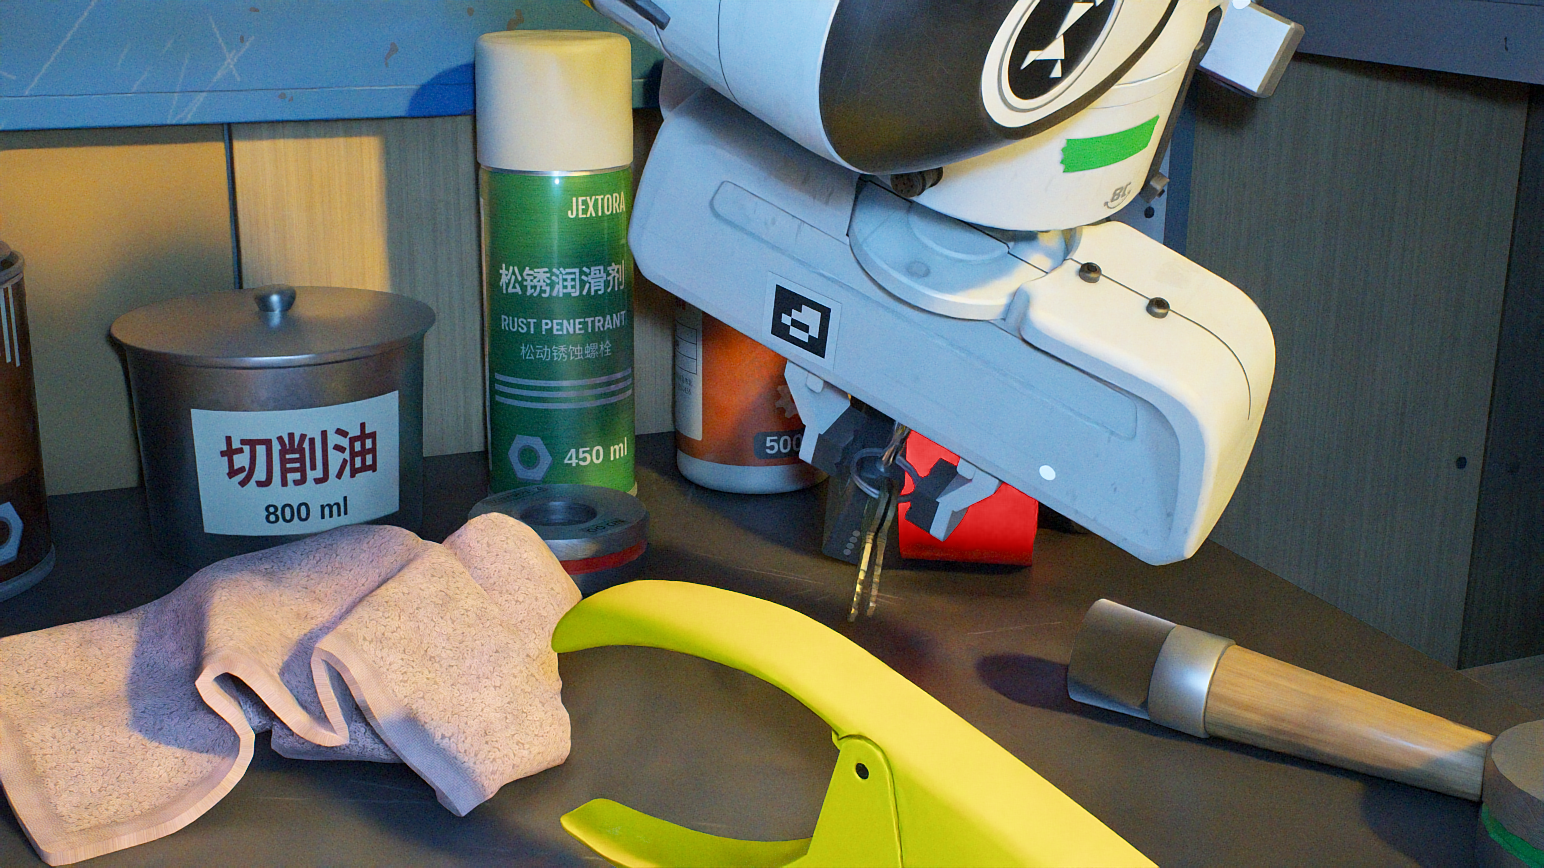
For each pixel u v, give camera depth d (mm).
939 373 549
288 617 598
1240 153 1017
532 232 768
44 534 727
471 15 818
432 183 853
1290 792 566
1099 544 775
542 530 718
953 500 588
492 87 759
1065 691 634
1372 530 1126
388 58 809
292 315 749
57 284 803
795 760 582
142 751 559
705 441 827
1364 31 818
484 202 780
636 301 906
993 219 480
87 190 797
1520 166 1098
